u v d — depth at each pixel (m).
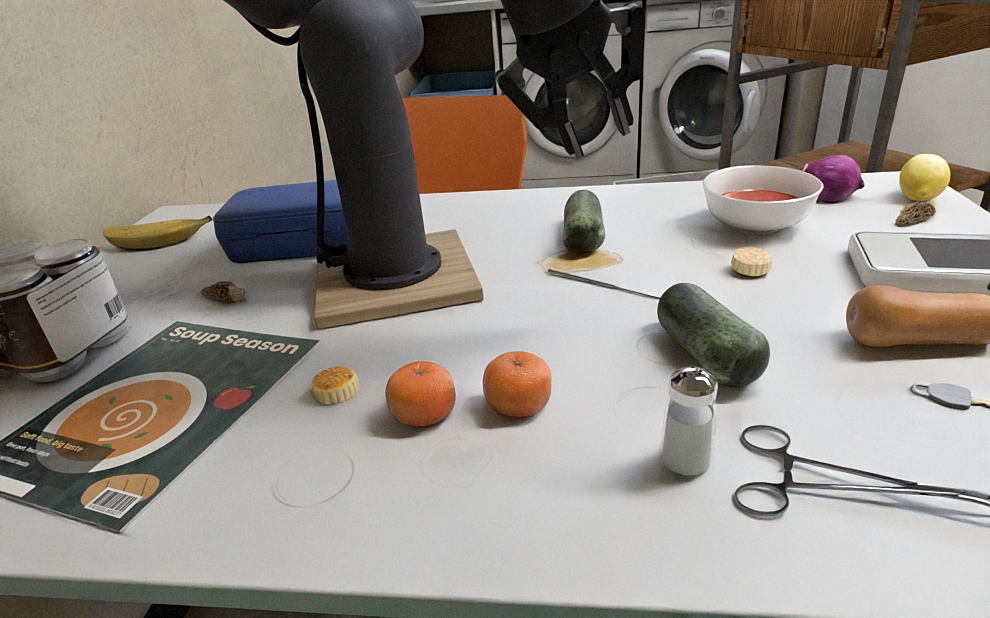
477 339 0.682
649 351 0.633
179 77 1.288
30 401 0.657
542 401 0.552
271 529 0.476
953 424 0.506
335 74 0.649
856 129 2.223
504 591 0.412
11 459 0.571
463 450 0.532
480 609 0.413
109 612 1.077
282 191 0.952
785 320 0.659
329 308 0.736
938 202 0.882
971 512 0.432
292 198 0.918
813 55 1.461
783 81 2.702
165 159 1.240
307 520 0.481
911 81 1.917
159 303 0.830
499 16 2.819
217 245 0.990
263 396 0.622
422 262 0.789
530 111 0.562
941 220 0.831
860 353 0.598
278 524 0.480
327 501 0.496
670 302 0.623
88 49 1.048
